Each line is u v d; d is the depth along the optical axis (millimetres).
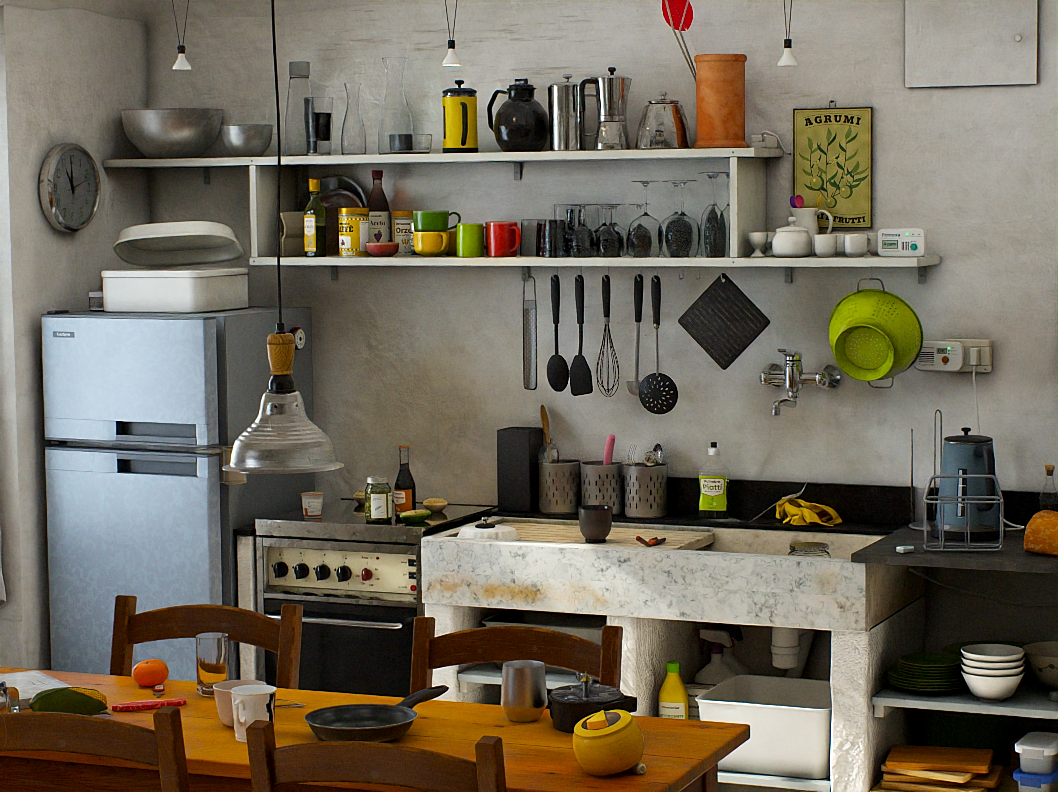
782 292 6243
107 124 6802
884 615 5772
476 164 6569
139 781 4192
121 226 6882
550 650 4712
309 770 3803
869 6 6084
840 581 5634
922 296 6092
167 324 6258
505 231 6310
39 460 6540
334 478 6836
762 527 6163
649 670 5977
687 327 6214
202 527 6260
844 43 6119
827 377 6138
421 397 6699
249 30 6827
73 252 6665
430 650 4772
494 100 6433
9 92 6382
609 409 6468
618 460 6470
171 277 6424
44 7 6505
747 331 6148
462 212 6599
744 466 6325
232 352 6328
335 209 6733
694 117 6303
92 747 3986
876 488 6159
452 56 6039
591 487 6358
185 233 6534
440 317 6654
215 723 4379
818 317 6210
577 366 6348
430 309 6664
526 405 6569
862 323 5925
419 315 6680
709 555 5764
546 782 3913
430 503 6429
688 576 5790
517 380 6573
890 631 5823
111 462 6382
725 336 6174
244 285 6627
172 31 6933
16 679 4705
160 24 6948
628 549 5852
